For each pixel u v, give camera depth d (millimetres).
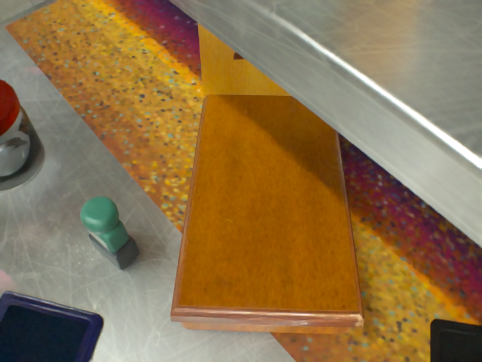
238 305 391
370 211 511
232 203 465
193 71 638
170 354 429
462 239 490
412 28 174
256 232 441
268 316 388
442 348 425
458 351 423
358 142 180
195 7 220
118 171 547
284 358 426
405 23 176
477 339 429
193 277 409
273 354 428
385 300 454
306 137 529
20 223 509
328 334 436
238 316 390
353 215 508
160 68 643
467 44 169
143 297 461
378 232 496
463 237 491
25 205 522
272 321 390
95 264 481
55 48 672
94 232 424
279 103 571
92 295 462
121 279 472
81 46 673
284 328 429
